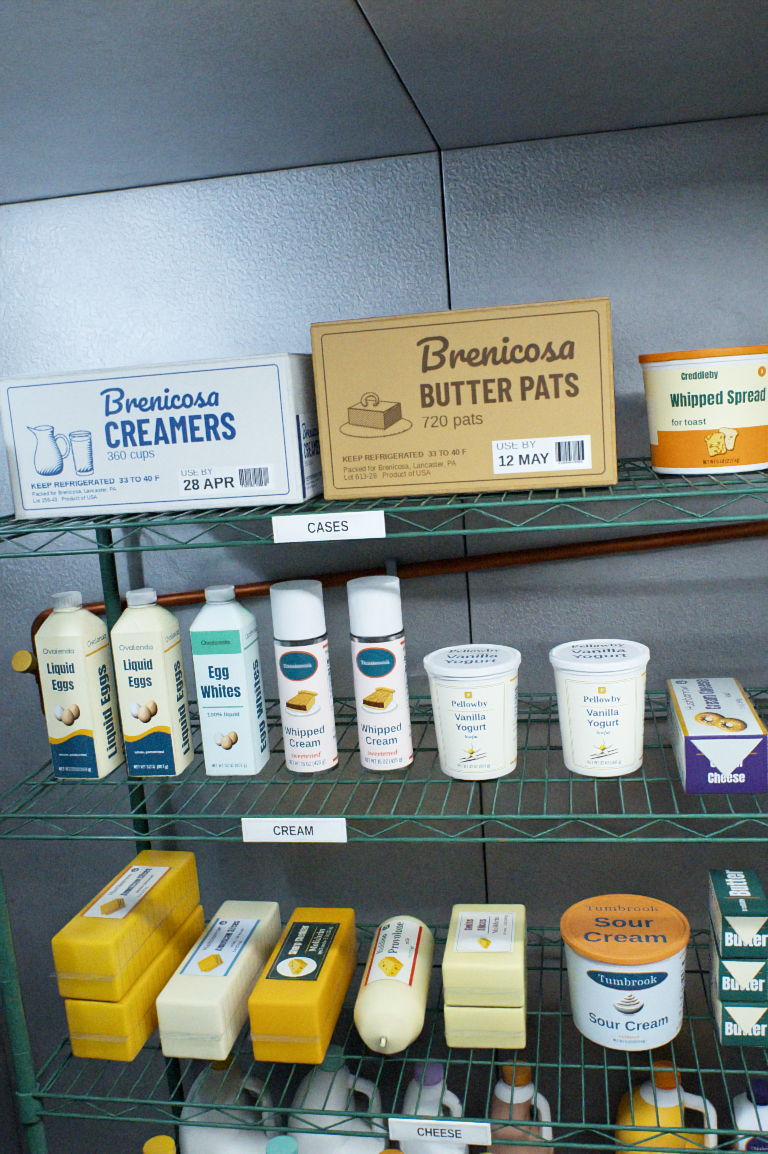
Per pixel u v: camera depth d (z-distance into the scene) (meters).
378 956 1.396
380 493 1.172
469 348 1.120
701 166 1.406
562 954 1.526
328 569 1.607
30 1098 1.296
